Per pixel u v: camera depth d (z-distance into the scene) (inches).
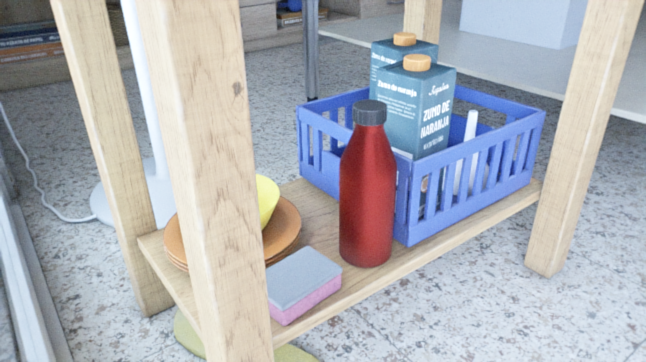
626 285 30.11
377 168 20.39
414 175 21.80
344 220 22.19
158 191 38.88
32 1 72.82
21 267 26.86
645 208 37.78
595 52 24.04
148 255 24.31
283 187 30.04
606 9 23.02
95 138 22.48
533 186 29.61
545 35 46.50
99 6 20.34
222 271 13.73
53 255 33.82
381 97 23.49
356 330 27.23
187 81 10.85
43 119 56.97
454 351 25.81
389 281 22.89
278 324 19.98
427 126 22.93
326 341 26.57
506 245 33.93
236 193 12.93
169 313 28.67
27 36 65.80
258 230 13.94
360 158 20.38
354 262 22.90
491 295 29.53
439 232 25.52
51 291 30.55
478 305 28.80
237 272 14.09
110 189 23.85
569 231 29.48
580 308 28.44
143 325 27.86
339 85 66.33
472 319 27.81
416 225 23.53
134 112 58.55
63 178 43.88
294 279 20.55
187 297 21.50
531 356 25.43
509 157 26.48
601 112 25.33
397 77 22.32
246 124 12.26
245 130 12.31
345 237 22.60
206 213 12.60
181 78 10.74
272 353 16.62
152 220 25.91
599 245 33.72
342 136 25.41
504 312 28.26
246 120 12.21
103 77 21.55
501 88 63.99
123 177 23.96
